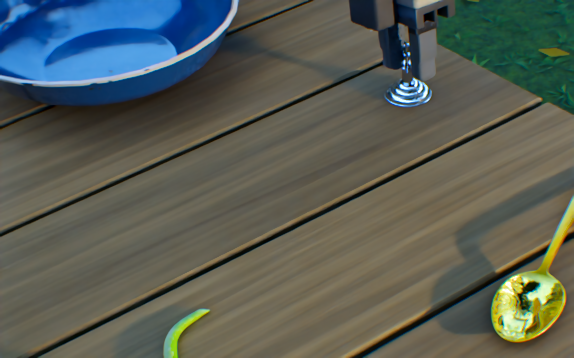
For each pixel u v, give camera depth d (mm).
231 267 771
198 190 838
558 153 838
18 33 1002
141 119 915
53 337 733
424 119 884
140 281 767
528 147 846
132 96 890
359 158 853
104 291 763
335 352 703
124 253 791
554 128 862
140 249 793
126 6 1031
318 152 862
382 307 730
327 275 757
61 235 811
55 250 799
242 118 905
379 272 755
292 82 939
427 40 849
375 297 737
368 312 728
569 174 818
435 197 810
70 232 813
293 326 723
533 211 790
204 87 944
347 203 813
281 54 974
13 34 1000
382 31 874
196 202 828
